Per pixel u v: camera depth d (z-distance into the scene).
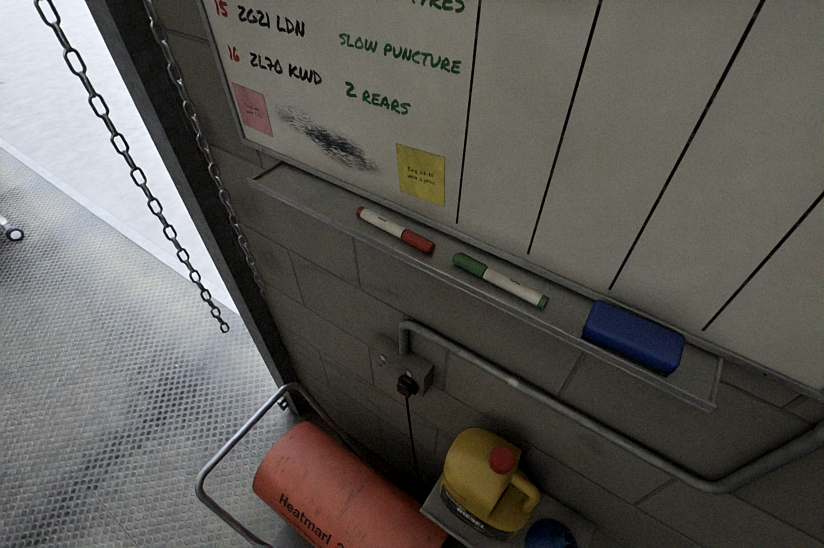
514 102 0.426
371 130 0.569
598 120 0.389
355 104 0.555
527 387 0.747
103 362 2.059
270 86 0.632
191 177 0.928
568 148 0.424
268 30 0.560
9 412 1.878
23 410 1.885
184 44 0.715
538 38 0.374
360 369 1.223
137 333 2.176
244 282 1.214
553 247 0.515
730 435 0.556
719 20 0.294
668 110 0.350
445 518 0.986
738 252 0.389
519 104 0.424
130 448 1.776
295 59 0.566
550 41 0.370
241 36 0.598
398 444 1.485
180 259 0.815
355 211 0.652
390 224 0.606
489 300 0.528
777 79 0.295
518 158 0.465
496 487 0.786
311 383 1.645
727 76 0.312
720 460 0.598
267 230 0.993
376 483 1.210
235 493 1.660
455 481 0.825
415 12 0.425
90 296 2.345
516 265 0.574
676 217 0.403
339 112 0.582
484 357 0.792
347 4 0.465
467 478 0.811
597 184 0.430
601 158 0.410
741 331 0.438
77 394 1.942
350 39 0.493
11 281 2.423
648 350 0.449
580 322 0.510
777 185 0.337
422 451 1.377
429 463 1.417
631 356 0.464
